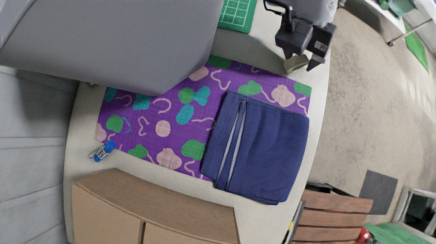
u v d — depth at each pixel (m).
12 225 0.128
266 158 0.314
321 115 0.331
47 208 0.268
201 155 0.326
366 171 1.054
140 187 0.283
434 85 1.086
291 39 0.187
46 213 0.261
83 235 0.186
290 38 0.187
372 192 1.039
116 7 0.075
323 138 1.066
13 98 0.154
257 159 0.314
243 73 0.332
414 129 1.064
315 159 1.061
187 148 0.327
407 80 1.085
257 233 0.322
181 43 0.177
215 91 0.330
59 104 0.298
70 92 0.328
